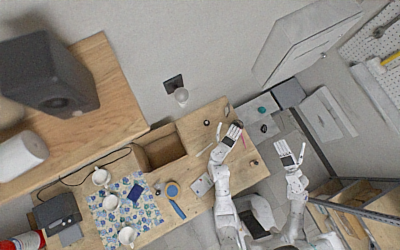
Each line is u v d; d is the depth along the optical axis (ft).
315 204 7.048
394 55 3.774
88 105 1.454
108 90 1.611
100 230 4.591
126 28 1.834
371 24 4.000
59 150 1.516
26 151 1.311
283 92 6.746
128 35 1.918
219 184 3.849
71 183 4.800
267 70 3.862
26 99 1.137
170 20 2.005
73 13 1.482
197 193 4.711
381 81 4.329
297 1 2.840
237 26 2.676
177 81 3.137
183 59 2.762
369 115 5.061
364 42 4.280
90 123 1.557
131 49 2.106
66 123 1.557
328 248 3.082
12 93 1.067
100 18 1.622
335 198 5.979
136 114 1.571
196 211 4.672
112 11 1.617
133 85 2.742
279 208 7.470
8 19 1.314
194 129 5.056
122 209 4.680
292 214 4.081
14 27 1.375
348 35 4.613
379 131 5.012
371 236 4.612
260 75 4.198
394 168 5.105
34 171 1.486
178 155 4.915
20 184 1.467
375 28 3.968
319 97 6.052
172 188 4.604
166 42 2.274
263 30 3.122
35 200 4.724
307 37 2.955
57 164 1.495
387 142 4.952
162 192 4.747
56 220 4.240
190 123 5.087
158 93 3.323
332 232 3.225
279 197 7.547
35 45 1.106
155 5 1.763
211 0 2.030
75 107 1.404
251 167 4.869
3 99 1.405
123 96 1.600
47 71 1.076
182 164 4.885
